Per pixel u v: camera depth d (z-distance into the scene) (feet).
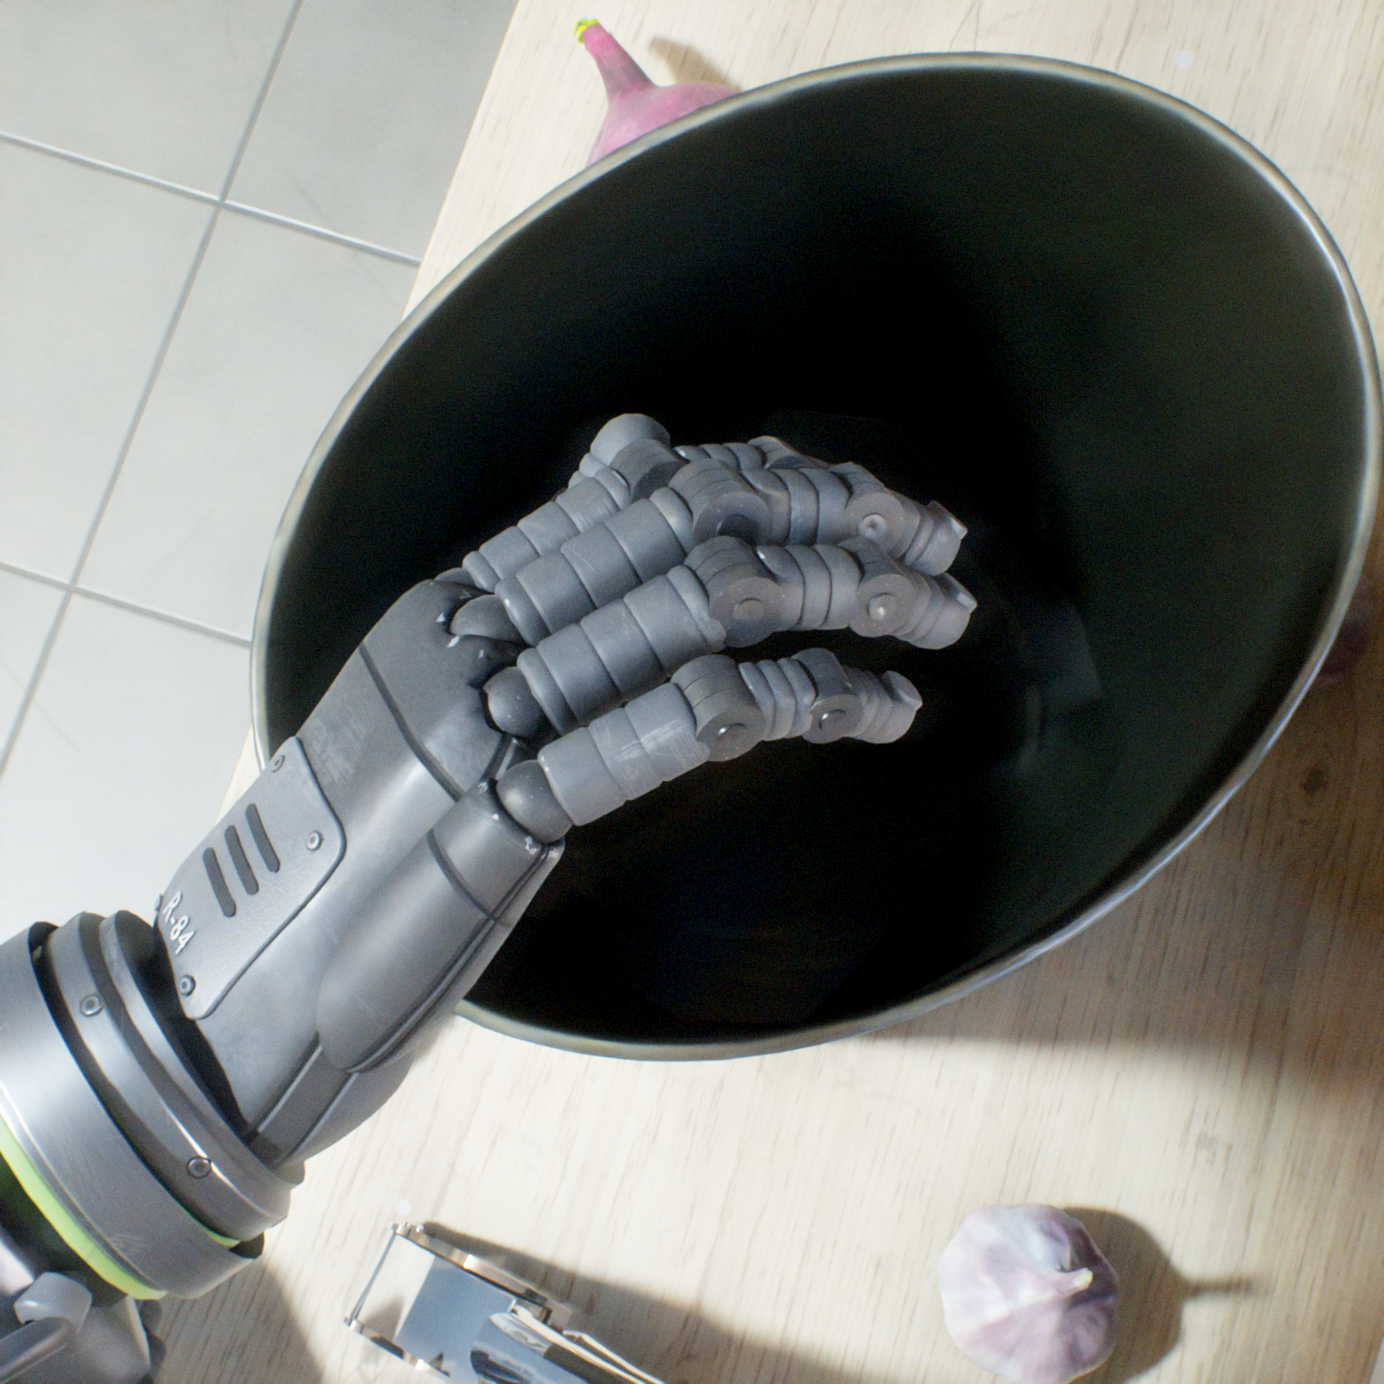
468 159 2.952
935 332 2.322
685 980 2.400
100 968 1.311
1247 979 2.748
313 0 6.140
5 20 6.132
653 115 2.727
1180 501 2.238
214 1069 1.304
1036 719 2.492
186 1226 1.291
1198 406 2.147
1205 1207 2.697
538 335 2.069
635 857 2.479
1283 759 2.799
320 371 5.940
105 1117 1.267
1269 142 2.953
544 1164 2.709
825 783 2.489
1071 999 2.744
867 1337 2.670
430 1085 2.727
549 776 1.245
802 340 2.344
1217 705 2.045
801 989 2.386
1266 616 2.003
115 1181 1.270
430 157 6.052
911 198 2.102
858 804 2.474
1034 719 2.493
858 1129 2.715
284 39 6.118
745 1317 2.675
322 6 6.136
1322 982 2.747
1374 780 2.793
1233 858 2.776
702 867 2.466
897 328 2.326
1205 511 2.190
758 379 2.405
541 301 2.020
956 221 2.133
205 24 6.128
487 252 1.889
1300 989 2.745
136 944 1.361
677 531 1.318
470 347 1.980
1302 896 2.766
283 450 5.900
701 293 2.188
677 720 1.240
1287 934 2.758
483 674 1.279
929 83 1.937
